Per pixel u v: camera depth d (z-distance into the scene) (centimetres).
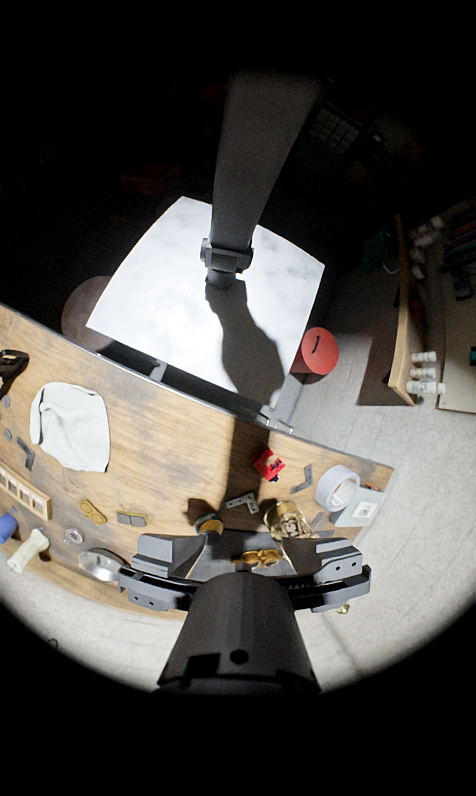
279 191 124.6
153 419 26.0
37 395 19.5
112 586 22.6
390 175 73.6
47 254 78.5
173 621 20.6
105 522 23.6
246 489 29.9
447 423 32.0
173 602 5.0
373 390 68.4
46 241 75.9
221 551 28.9
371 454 56.4
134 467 25.3
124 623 14.6
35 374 20.2
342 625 20.4
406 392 43.7
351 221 148.3
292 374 130.0
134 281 27.8
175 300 29.9
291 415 130.8
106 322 27.0
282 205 125.5
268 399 34.5
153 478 26.1
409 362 43.9
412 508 31.2
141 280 28.1
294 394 130.9
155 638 13.8
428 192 72.0
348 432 73.4
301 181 131.2
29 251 71.3
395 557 26.1
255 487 30.3
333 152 87.9
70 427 22.1
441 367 38.7
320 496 31.6
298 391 131.6
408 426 45.8
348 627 18.5
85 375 23.1
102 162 75.5
